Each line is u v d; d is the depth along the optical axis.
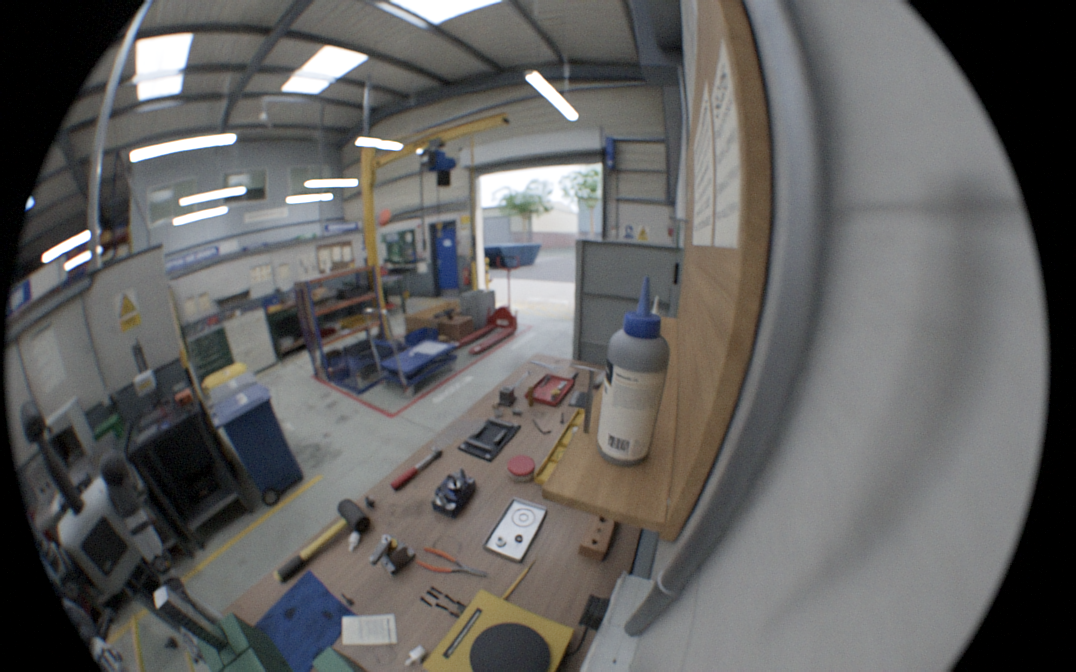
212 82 1.620
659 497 0.282
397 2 1.844
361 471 1.973
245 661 0.097
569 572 0.552
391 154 3.045
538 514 0.708
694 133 0.405
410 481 0.809
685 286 0.667
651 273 1.361
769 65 0.076
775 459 0.105
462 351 4.194
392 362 3.118
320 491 1.725
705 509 0.135
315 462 1.996
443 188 6.498
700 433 0.212
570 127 4.680
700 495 0.231
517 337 4.696
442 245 7.340
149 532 0.184
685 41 0.388
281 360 3.930
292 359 4.085
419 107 5.788
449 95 5.129
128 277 0.655
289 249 4.134
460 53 3.742
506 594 0.499
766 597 0.065
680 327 0.694
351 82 4.090
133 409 0.786
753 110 0.103
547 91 2.675
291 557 0.495
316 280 2.882
